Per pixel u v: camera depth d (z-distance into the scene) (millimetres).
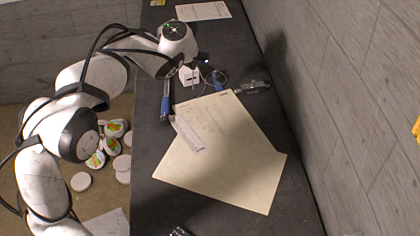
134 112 1409
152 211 1094
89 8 2279
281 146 1292
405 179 627
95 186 2207
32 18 2244
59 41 2419
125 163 2260
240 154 1262
